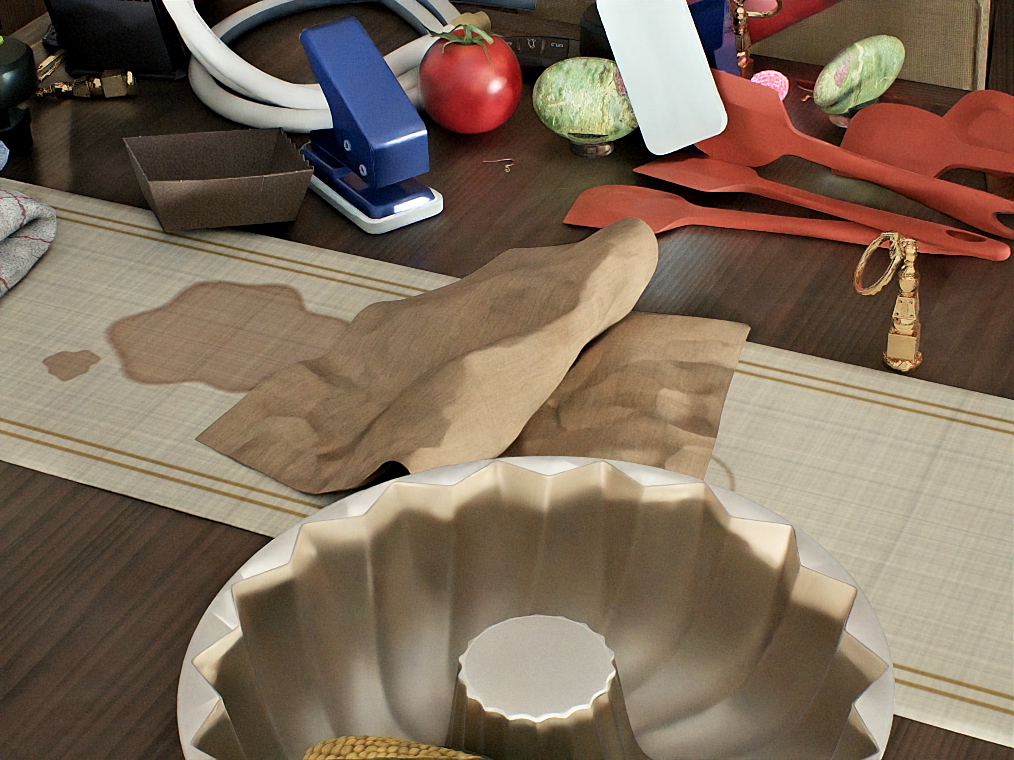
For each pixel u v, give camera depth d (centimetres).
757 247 115.8
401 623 86.0
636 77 122.5
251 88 128.2
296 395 103.1
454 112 125.6
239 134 122.9
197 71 134.1
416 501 85.0
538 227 118.6
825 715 78.2
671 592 85.8
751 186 119.7
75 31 134.9
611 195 120.4
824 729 78.4
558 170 124.3
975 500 95.6
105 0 132.1
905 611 89.2
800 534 80.9
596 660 75.2
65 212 121.9
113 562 94.2
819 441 99.9
